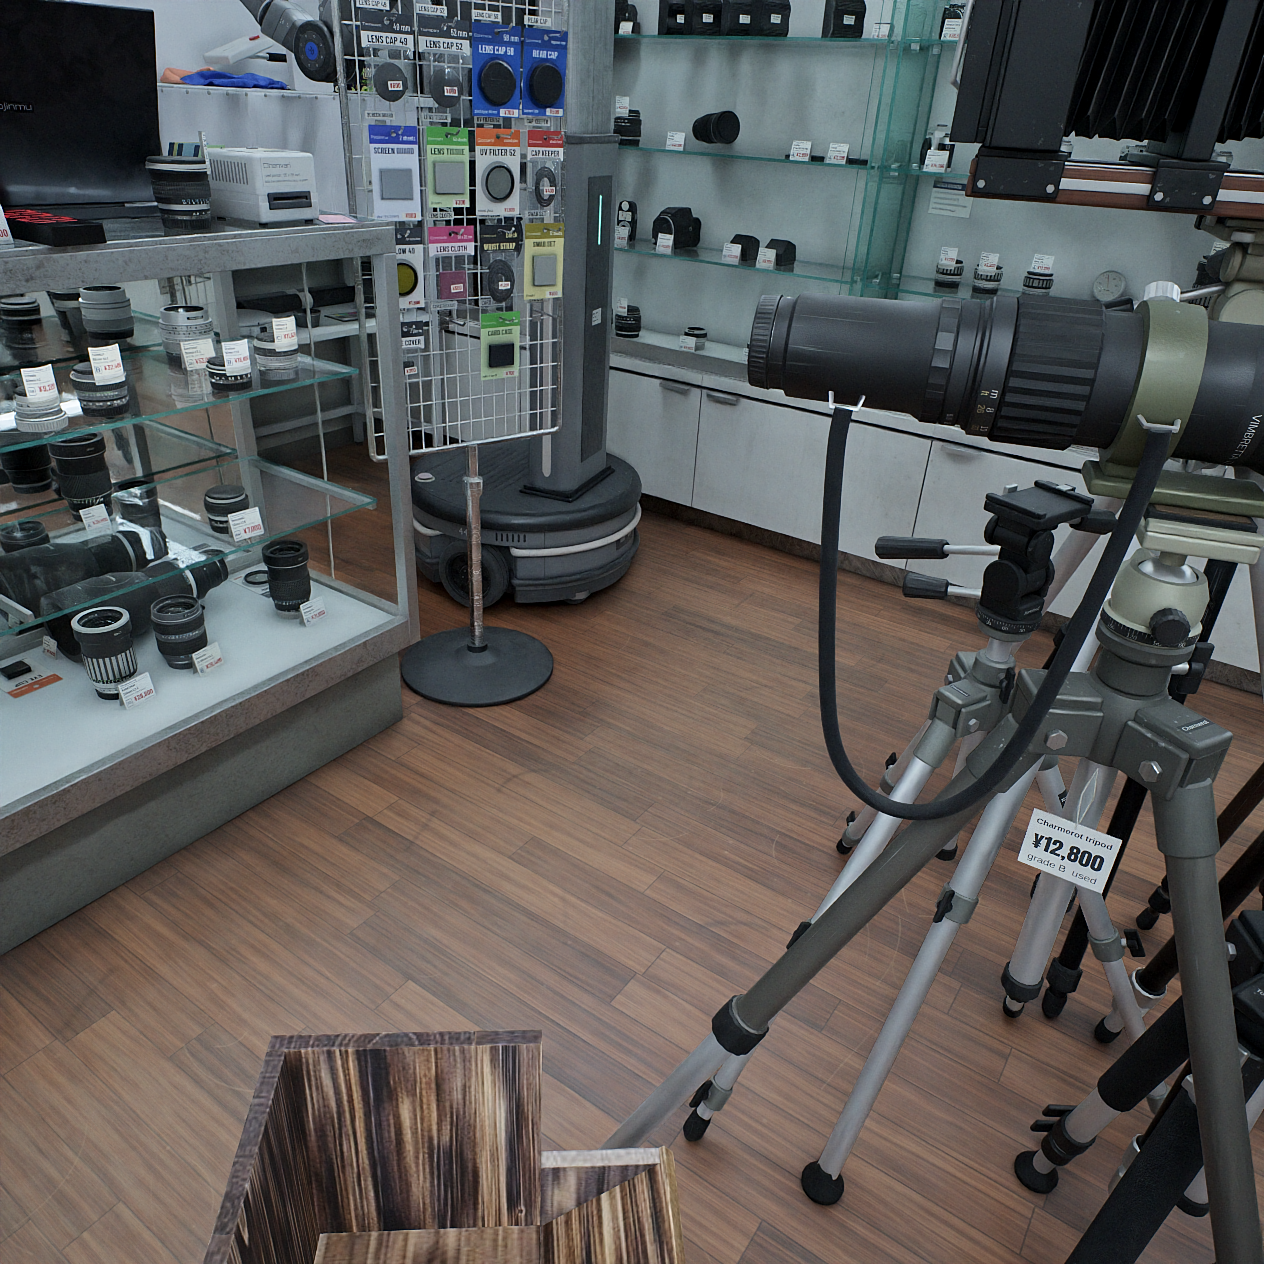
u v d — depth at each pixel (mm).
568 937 1433
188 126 2122
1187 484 593
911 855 734
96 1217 1049
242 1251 604
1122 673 646
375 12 1402
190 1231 1041
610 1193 809
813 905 1516
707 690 2058
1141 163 864
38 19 1089
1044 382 556
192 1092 1183
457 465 2448
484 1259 802
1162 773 628
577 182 1957
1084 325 552
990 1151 1168
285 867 1531
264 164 1281
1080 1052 1300
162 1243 1029
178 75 2304
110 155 1227
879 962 1420
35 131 1151
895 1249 1061
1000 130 790
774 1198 1104
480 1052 716
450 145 1553
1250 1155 655
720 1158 1143
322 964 1366
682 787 1761
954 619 2410
